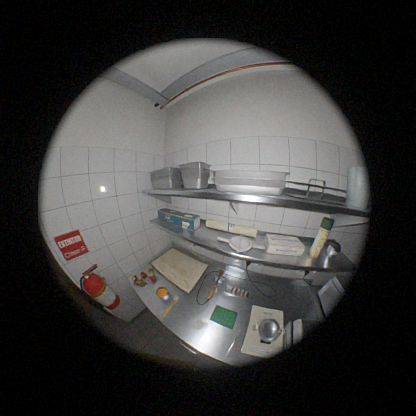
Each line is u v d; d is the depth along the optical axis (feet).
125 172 1.890
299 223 1.352
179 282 2.051
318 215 1.080
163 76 0.981
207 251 2.839
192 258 3.146
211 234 2.003
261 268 1.980
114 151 1.480
